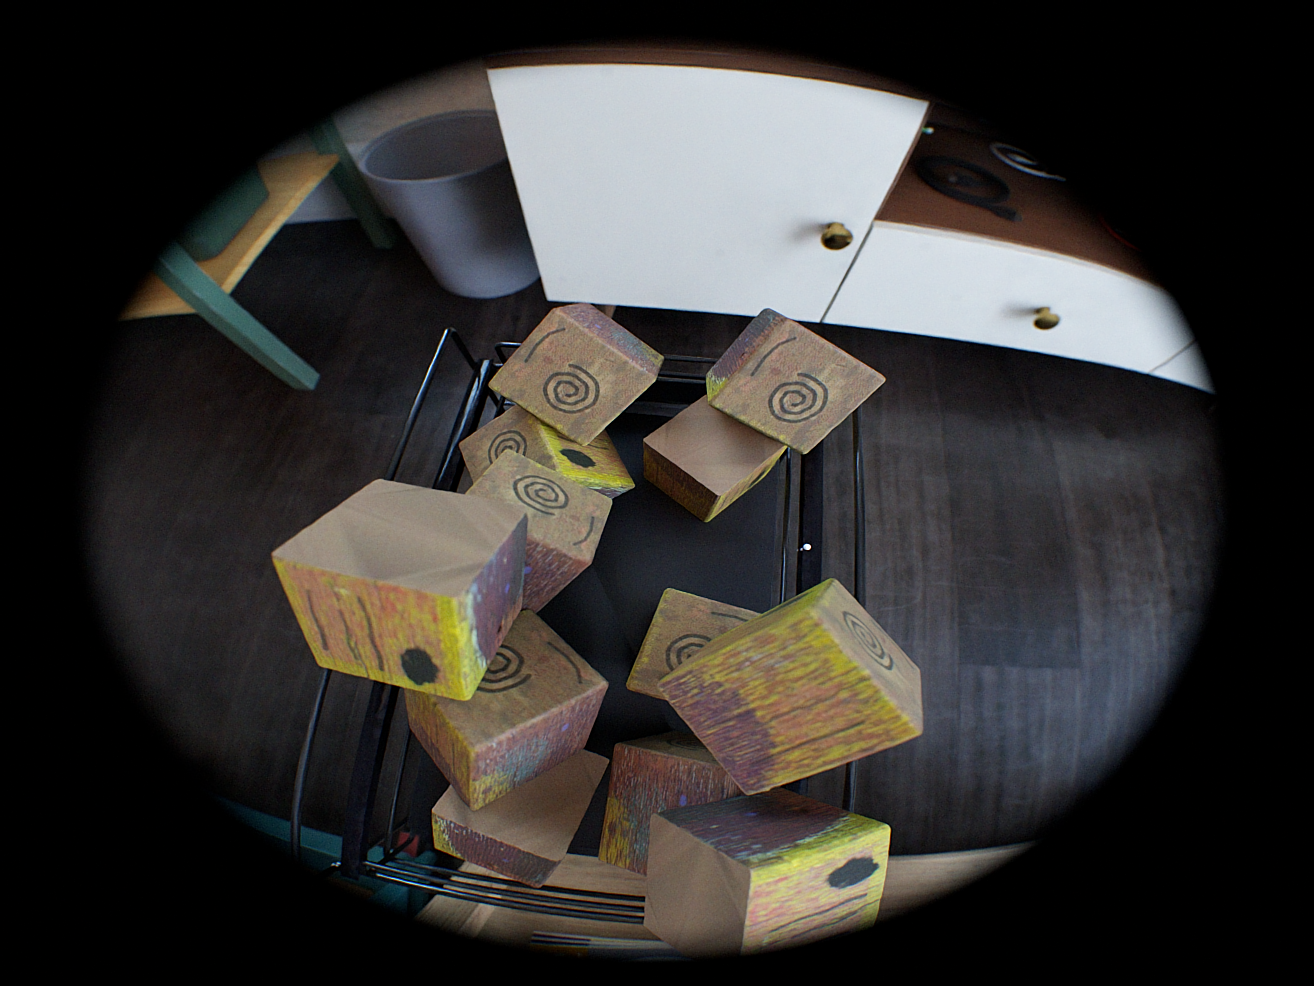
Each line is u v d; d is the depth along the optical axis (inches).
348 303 33.00
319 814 20.79
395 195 23.80
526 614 9.71
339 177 27.87
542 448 11.02
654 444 11.99
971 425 29.48
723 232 20.84
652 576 13.72
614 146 16.90
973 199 20.28
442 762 8.46
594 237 21.85
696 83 13.93
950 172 21.46
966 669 23.89
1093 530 26.83
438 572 6.27
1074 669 23.76
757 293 24.65
